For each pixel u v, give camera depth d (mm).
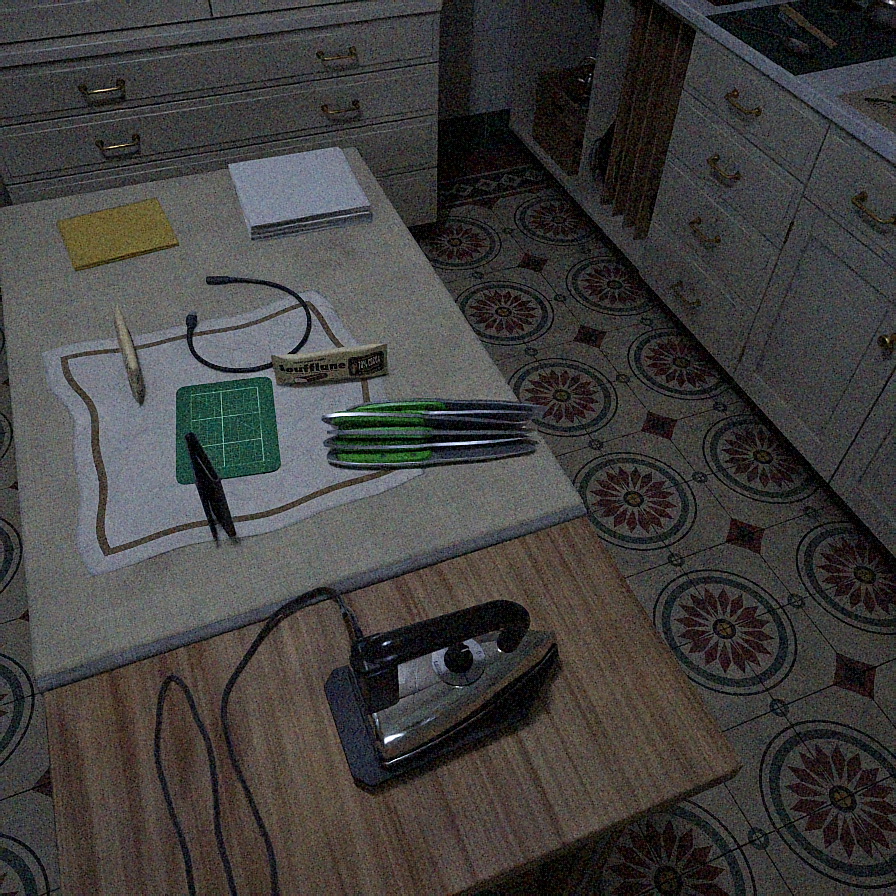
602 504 2111
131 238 1398
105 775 824
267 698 881
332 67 2244
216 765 833
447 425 1097
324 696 884
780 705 1764
